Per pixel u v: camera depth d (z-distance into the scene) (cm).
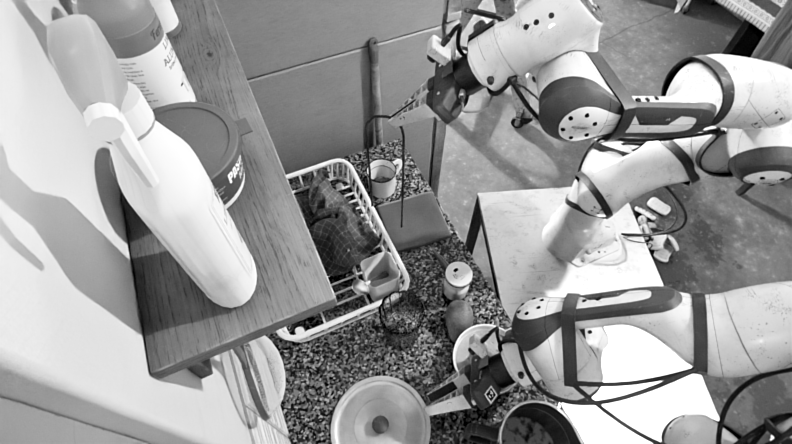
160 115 47.8
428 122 152.1
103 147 50.8
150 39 45.1
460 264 106.3
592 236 127.8
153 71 47.2
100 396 31.2
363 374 104.2
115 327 37.0
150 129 27.7
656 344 122.0
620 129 67.0
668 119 67.3
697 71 69.8
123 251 45.0
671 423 81.1
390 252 114.4
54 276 30.8
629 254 136.6
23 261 27.9
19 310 25.8
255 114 56.5
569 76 65.8
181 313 42.7
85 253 36.7
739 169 80.5
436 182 183.0
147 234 47.2
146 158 25.4
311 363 105.4
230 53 62.7
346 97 128.4
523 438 97.2
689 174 94.6
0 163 29.4
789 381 197.6
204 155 44.9
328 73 119.4
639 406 113.6
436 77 77.9
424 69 132.8
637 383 66.8
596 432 110.3
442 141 163.5
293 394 101.7
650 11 341.0
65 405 29.4
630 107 64.8
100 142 50.4
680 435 77.0
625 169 101.4
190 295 43.7
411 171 135.7
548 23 64.1
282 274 45.0
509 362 85.9
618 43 320.3
